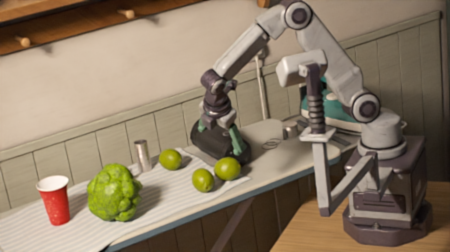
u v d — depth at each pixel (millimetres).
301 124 2650
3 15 2099
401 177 2108
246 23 2693
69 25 2374
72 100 2461
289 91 2844
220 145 2361
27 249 2108
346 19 2892
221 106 2054
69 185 2523
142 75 2555
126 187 2123
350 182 1870
